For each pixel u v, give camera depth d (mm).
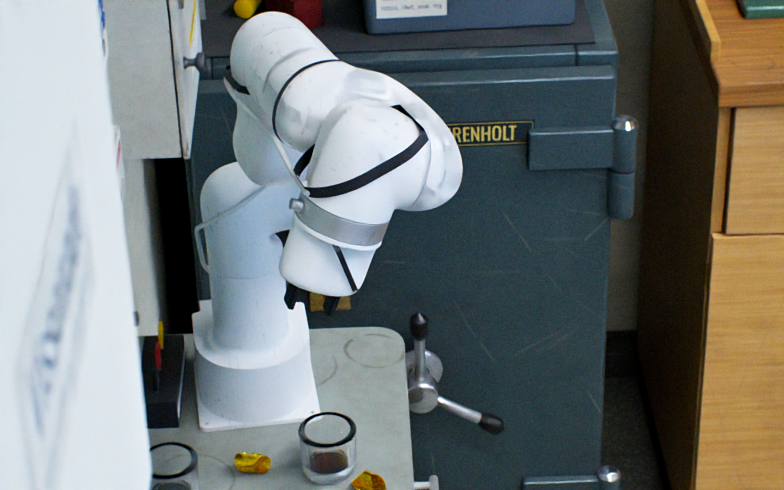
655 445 3517
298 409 2074
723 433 3041
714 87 2735
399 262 2810
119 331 552
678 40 3083
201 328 2085
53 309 434
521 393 2941
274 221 1962
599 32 2736
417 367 2826
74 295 467
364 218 1548
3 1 399
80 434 471
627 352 3696
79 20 496
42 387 416
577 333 2886
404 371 2137
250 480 1982
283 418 2061
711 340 2946
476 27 2741
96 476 496
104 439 513
